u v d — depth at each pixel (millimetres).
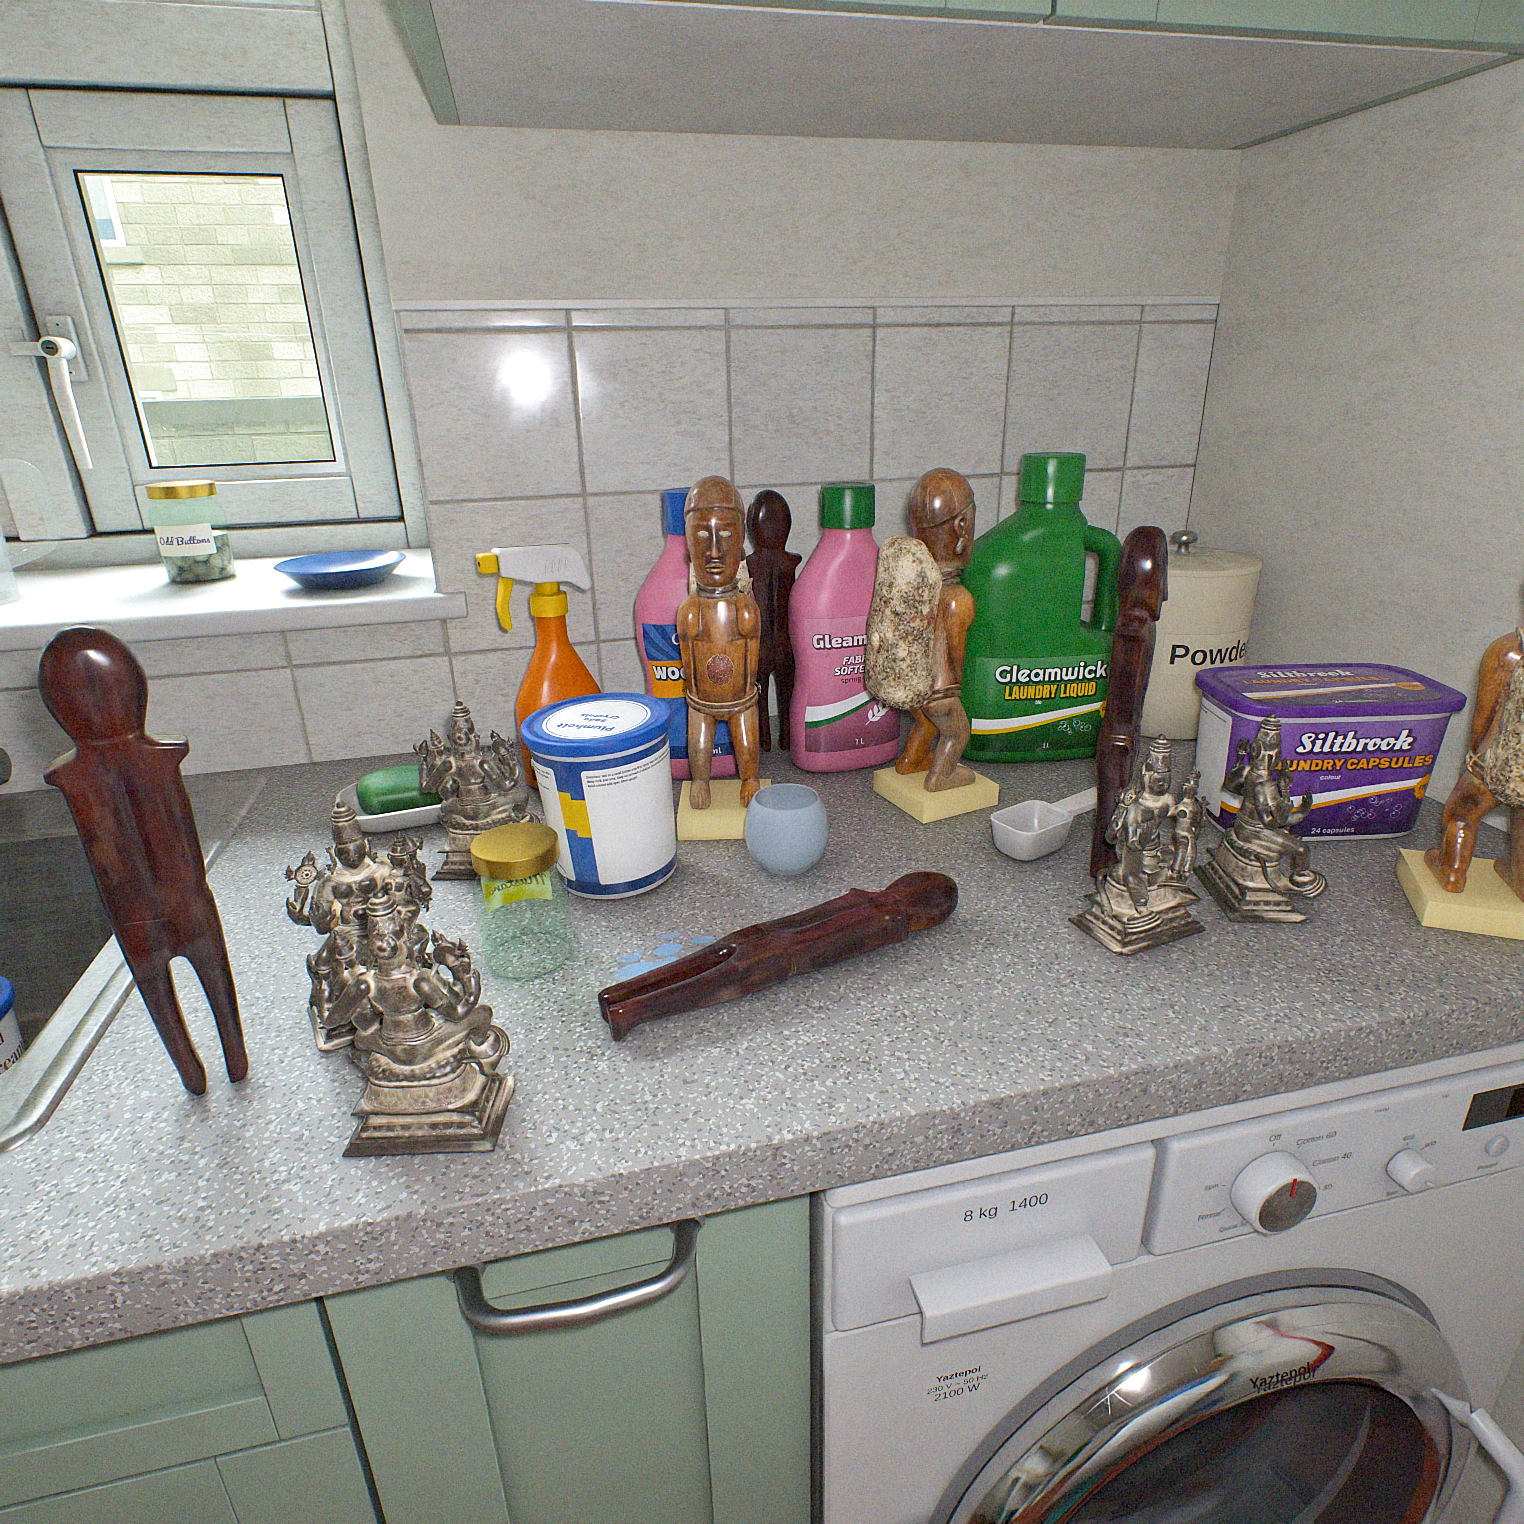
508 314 858
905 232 912
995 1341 607
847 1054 530
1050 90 729
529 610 959
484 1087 479
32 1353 414
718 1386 587
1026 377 992
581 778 647
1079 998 572
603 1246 523
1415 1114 617
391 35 766
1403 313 803
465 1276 493
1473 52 665
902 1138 491
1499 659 588
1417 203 780
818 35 599
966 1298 544
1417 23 630
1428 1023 558
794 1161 479
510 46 606
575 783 650
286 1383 505
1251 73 698
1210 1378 607
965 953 619
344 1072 525
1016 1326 606
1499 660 588
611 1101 499
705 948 591
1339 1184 626
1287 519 952
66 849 819
